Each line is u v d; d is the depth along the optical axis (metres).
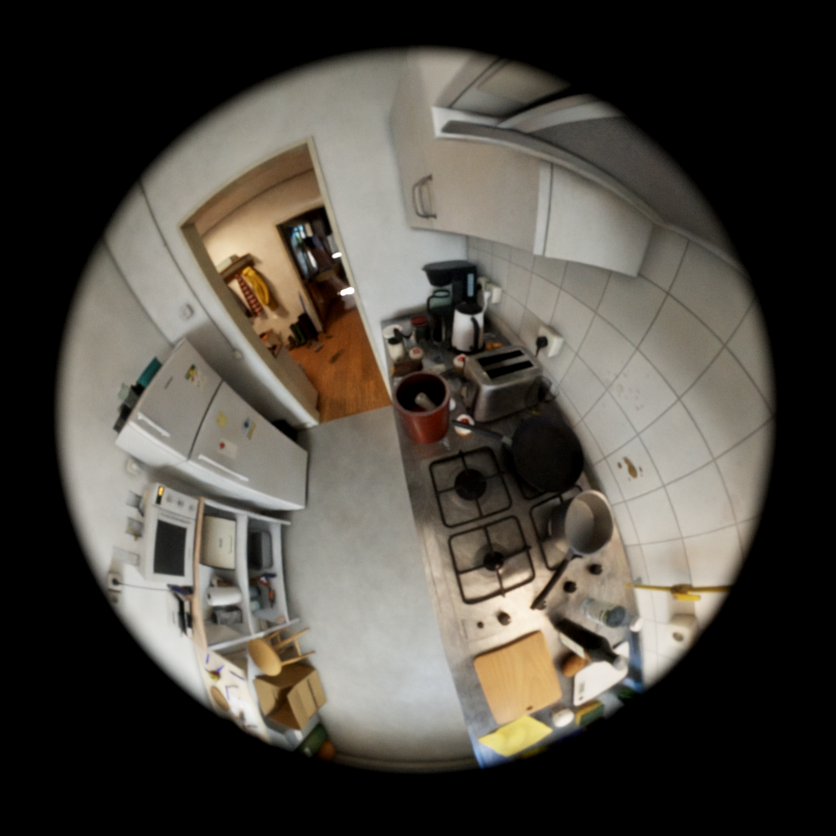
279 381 1.334
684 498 0.129
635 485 0.282
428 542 0.466
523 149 0.061
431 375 0.588
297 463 1.454
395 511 1.329
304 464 1.557
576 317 0.408
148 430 0.304
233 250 1.488
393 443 1.667
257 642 0.395
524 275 0.555
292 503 1.215
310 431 1.862
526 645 0.220
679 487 0.148
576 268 0.331
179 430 0.474
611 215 0.102
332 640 0.718
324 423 1.898
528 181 0.107
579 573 0.311
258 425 1.089
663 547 0.148
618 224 0.109
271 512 1.374
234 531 0.801
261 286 2.068
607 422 0.384
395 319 1.169
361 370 2.291
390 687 0.463
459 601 0.350
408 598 0.939
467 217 0.270
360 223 0.678
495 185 0.155
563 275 0.387
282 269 2.078
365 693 0.410
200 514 0.553
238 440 0.872
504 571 0.379
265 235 1.562
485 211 0.213
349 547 1.189
